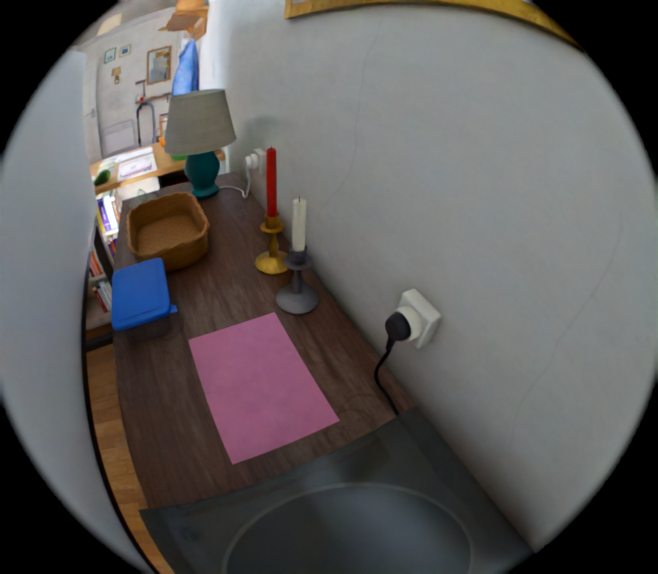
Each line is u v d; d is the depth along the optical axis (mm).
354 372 509
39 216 349
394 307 486
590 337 195
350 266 577
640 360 126
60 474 161
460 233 326
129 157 1322
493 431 335
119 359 469
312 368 509
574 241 198
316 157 570
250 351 524
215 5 970
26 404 169
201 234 658
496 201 268
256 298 623
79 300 532
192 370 480
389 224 438
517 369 289
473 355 352
